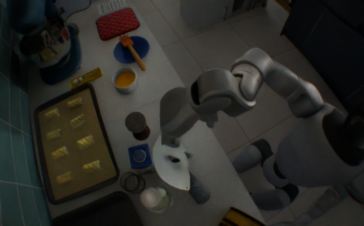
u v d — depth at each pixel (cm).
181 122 33.1
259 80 35.0
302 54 195.3
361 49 124.7
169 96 36.5
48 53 60.2
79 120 63.7
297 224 60.0
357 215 125.2
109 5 94.6
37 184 53.8
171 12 223.8
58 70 72.5
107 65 76.8
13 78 63.1
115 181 56.3
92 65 77.1
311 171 46.4
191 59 192.0
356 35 123.9
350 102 153.1
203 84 29.3
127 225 52.2
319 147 42.6
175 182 52.4
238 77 32.6
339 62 149.2
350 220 123.9
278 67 42.5
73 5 91.3
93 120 66.2
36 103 70.1
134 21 86.2
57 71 72.3
